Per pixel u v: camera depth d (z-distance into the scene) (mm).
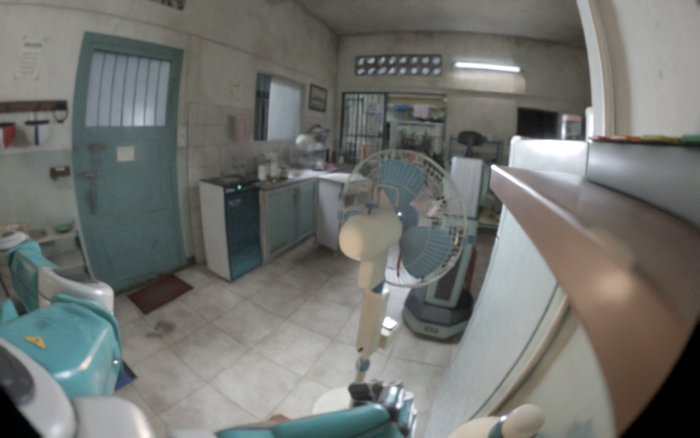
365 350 712
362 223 574
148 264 1701
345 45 4549
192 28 1887
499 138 3490
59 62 879
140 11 1376
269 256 2394
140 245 1644
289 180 2674
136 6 1327
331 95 4542
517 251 551
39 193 839
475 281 2084
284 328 1510
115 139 1426
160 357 961
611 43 144
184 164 2055
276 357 1219
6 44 396
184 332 1255
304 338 1426
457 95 3749
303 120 3822
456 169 1369
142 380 726
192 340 1204
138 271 1599
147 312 1315
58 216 978
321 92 4185
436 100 6969
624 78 132
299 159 3621
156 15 1522
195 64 2011
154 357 940
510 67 3274
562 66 2799
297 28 3352
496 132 3506
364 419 52
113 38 1237
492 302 647
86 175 1202
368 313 703
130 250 1550
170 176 1927
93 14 1015
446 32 3697
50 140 918
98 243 1282
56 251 923
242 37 2473
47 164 905
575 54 2623
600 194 62
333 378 1084
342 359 1246
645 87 94
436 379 1010
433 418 653
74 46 958
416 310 1480
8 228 489
